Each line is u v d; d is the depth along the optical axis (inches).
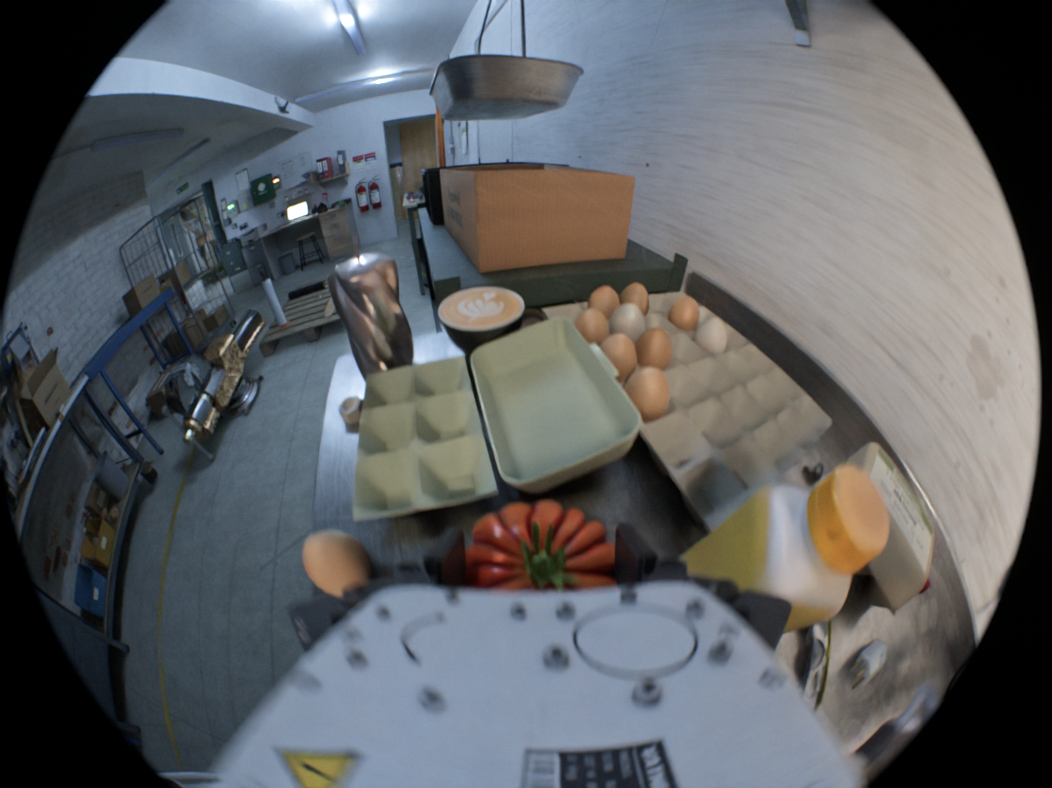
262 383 65.32
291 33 20.15
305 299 92.24
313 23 20.55
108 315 30.00
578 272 17.04
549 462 9.07
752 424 9.75
